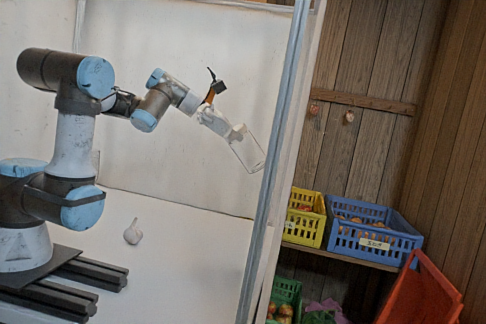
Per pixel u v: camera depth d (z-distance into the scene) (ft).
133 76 4.552
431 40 5.972
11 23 3.635
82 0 4.449
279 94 1.590
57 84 1.953
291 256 6.903
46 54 1.981
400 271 4.741
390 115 6.243
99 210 2.158
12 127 3.944
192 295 2.501
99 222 3.512
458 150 4.440
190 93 2.774
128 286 2.469
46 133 4.481
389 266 4.767
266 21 4.156
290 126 4.257
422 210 5.223
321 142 6.527
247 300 1.743
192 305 2.379
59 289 2.087
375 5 6.068
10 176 2.089
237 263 3.147
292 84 1.574
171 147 4.565
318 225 4.909
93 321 2.045
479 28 4.557
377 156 6.371
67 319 2.007
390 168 6.354
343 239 4.989
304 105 1.714
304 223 5.441
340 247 4.881
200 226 3.911
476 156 3.965
